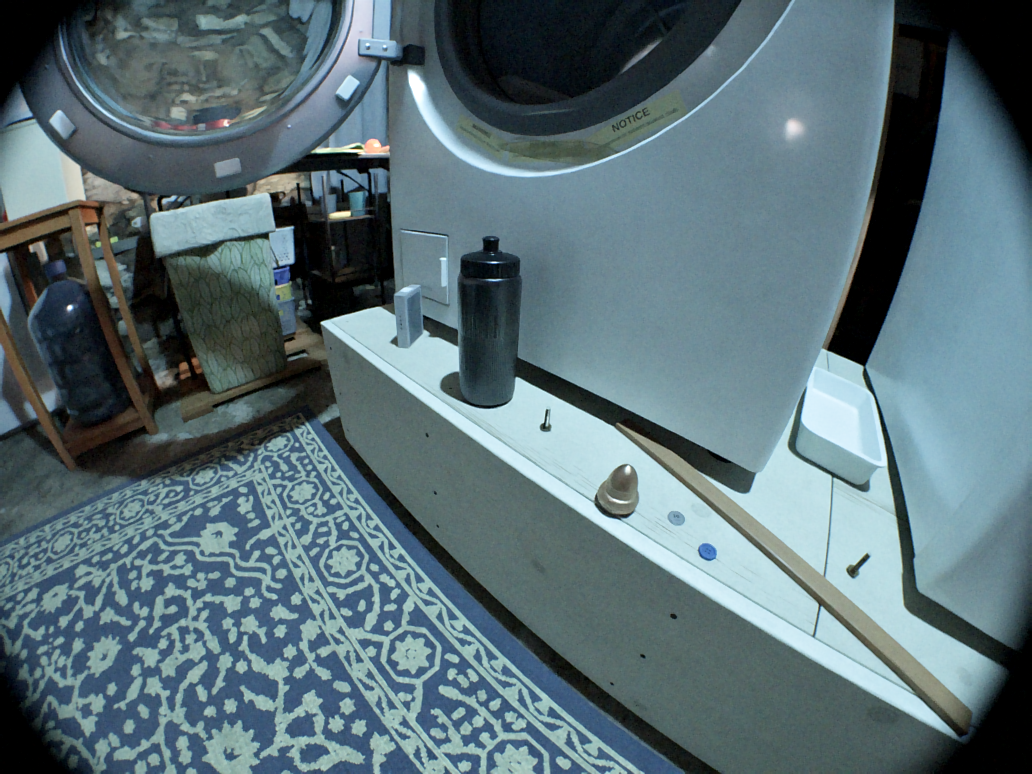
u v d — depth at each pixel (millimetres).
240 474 745
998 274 167
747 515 287
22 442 675
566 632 408
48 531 459
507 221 421
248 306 946
